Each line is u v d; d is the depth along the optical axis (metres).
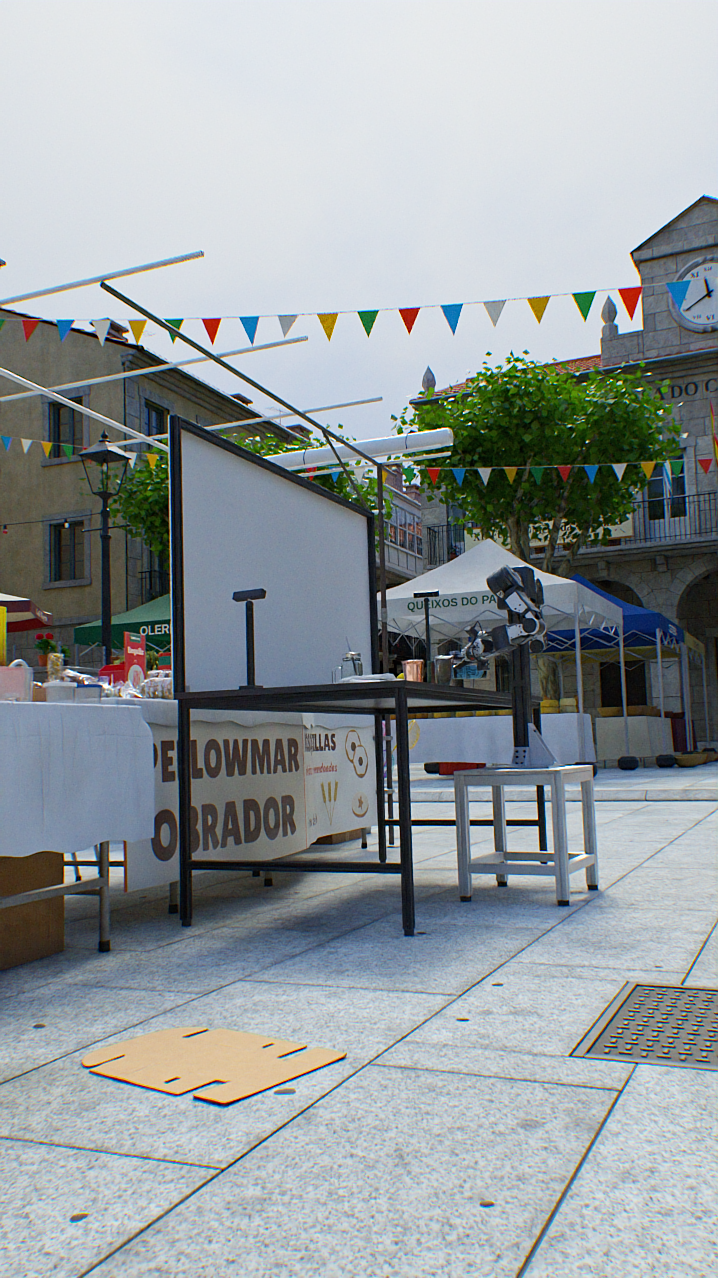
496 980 2.543
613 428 18.273
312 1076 1.853
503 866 3.729
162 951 3.046
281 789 4.385
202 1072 1.884
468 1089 1.760
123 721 3.098
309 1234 1.263
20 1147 1.574
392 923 3.382
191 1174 1.448
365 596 5.136
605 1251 1.202
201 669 3.706
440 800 10.060
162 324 4.086
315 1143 1.545
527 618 3.755
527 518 18.646
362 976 2.628
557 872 3.639
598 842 5.792
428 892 4.055
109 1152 1.544
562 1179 1.397
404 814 3.190
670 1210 1.300
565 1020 2.170
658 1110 1.640
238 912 3.715
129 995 2.512
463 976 2.594
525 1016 2.209
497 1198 1.345
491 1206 1.323
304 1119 1.643
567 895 3.623
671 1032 2.073
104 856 3.091
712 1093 1.712
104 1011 2.367
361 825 5.628
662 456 19.186
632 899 3.741
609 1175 1.405
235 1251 1.228
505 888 4.100
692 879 4.217
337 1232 1.266
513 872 3.711
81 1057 2.021
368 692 3.261
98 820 2.956
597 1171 1.418
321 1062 1.918
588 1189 1.364
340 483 21.880
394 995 2.423
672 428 19.388
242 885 4.436
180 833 3.491
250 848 4.106
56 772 2.806
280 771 4.390
